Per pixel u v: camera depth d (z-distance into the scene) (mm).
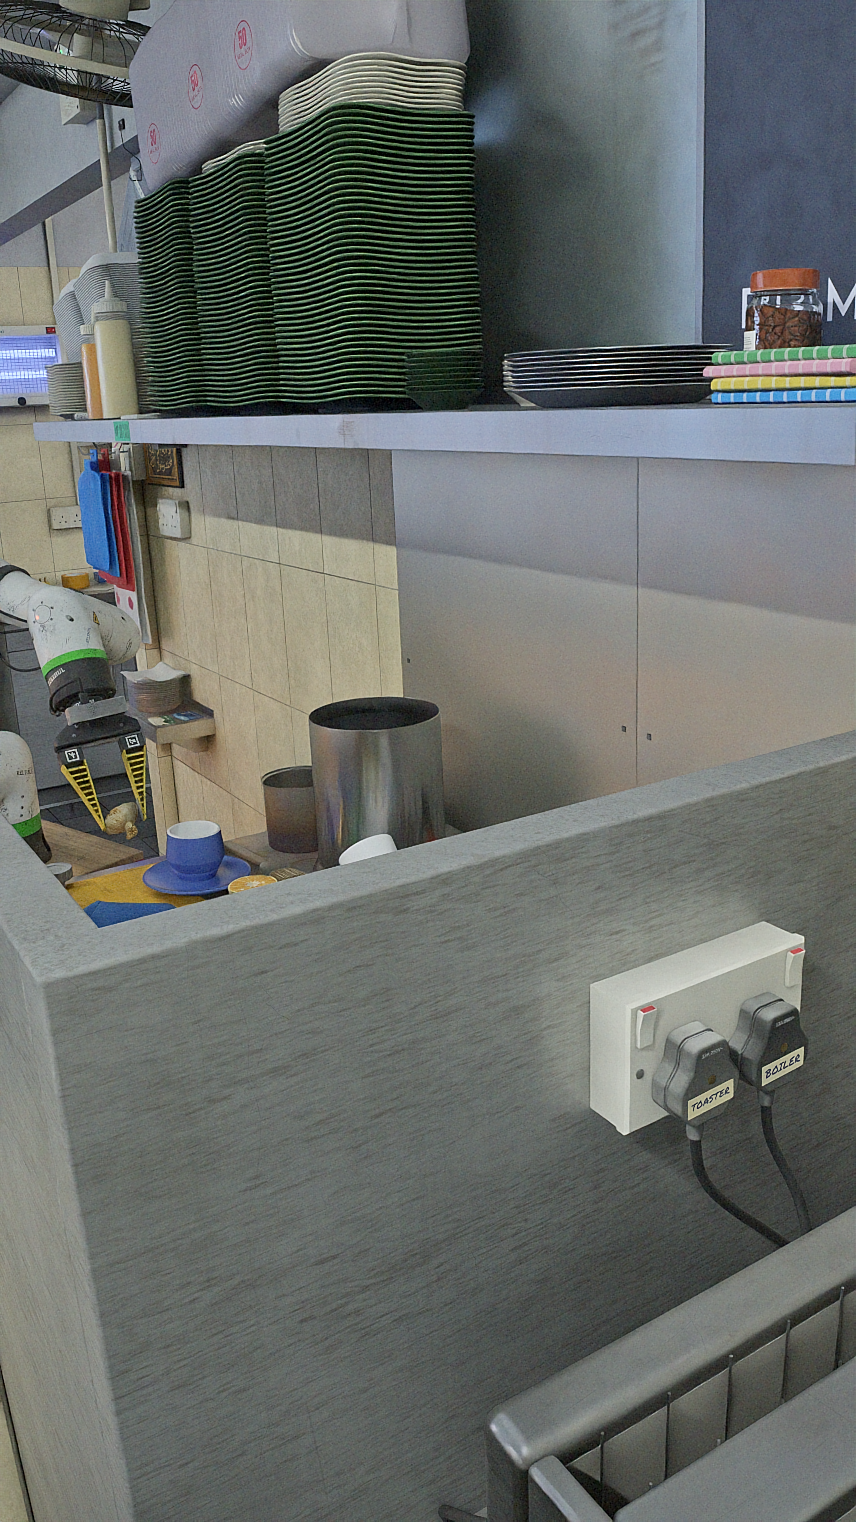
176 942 553
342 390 1460
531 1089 695
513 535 1709
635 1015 676
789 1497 473
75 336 2517
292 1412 656
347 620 2206
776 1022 707
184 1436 620
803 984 810
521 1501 508
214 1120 585
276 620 2484
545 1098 703
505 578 1747
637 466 1461
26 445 4761
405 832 1714
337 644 2261
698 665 1436
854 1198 909
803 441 840
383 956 616
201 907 589
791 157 1184
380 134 1376
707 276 1312
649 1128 760
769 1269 601
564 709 1684
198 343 1845
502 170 1603
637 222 1407
